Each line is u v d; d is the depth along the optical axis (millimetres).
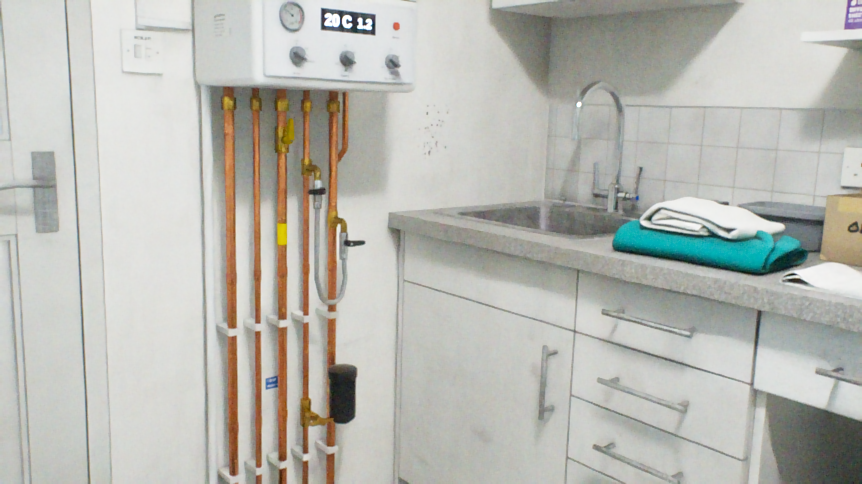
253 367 1942
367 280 2125
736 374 1425
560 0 2010
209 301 1799
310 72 1579
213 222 1776
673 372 1525
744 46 1965
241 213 1858
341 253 1924
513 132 2394
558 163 2443
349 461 2181
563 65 2404
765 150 1939
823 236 1590
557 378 1755
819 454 1589
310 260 1999
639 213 2229
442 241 2015
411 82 1744
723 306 1432
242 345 1913
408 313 2152
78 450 1701
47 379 1637
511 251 1773
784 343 1352
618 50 2248
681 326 1502
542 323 1775
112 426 1740
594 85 2069
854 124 1780
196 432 1871
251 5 1499
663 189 2166
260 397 1895
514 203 2394
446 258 2009
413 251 2110
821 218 1647
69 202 1611
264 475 2010
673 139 2129
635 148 2223
